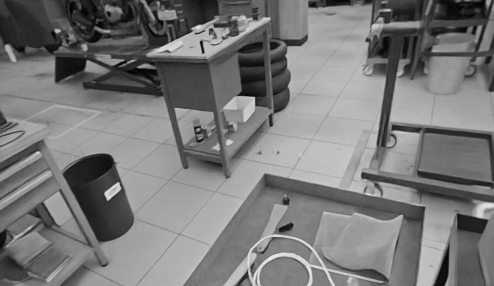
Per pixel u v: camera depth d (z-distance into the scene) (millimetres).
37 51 7319
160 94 4064
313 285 705
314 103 3348
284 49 3048
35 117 4055
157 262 1912
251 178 2453
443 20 3346
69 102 4339
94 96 4403
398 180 1913
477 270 684
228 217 2143
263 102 3165
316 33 5515
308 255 771
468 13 3220
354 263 719
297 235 826
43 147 1470
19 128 1454
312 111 3209
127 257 1972
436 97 3114
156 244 2029
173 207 2297
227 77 2231
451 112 2854
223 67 2163
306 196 940
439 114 2853
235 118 2822
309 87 3697
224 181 2470
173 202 2343
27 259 1768
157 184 2548
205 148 2550
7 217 1391
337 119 3015
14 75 5848
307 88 3681
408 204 805
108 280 1849
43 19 6373
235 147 2504
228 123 2844
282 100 3223
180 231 2095
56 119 3914
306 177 2377
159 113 3653
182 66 2097
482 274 676
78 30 4253
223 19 2644
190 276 713
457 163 1973
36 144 1441
